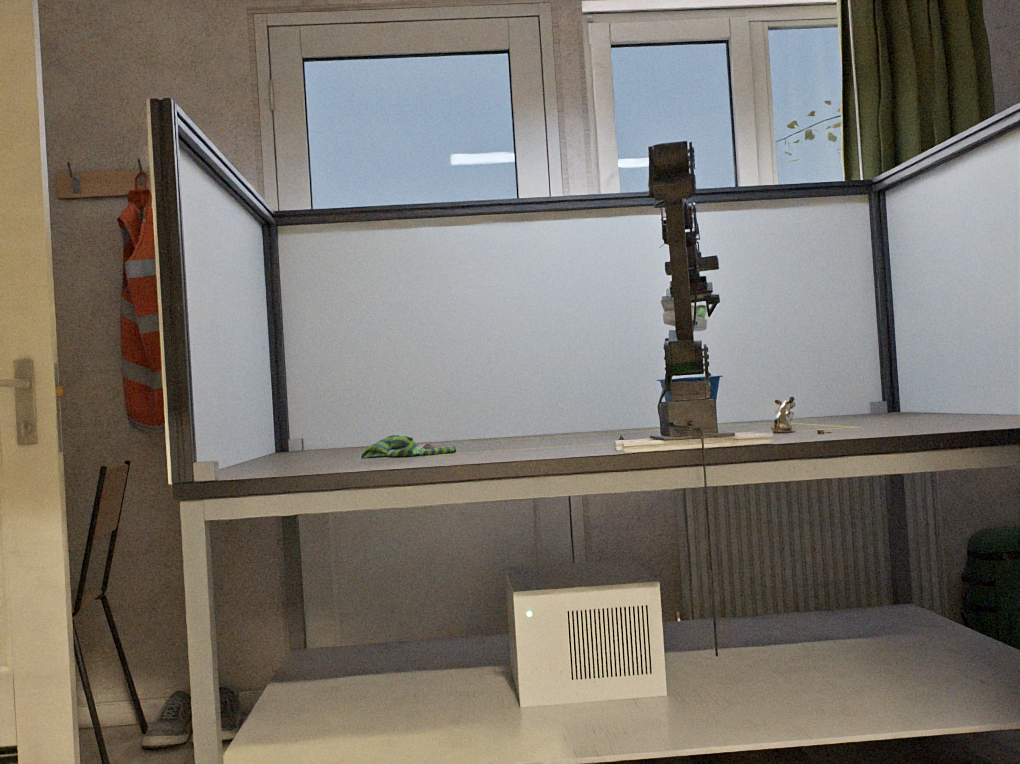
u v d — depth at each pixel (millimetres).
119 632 3505
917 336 3298
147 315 3358
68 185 3506
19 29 2412
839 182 3459
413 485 2125
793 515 3531
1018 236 2691
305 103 3601
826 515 3538
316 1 3591
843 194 3484
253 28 3575
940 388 3166
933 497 3569
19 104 2409
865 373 3491
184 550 2099
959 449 2183
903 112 3565
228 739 3215
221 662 3525
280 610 3541
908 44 3543
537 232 3445
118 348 3524
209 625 2099
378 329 3412
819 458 2168
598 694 2564
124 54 3545
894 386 3455
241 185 2814
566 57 3643
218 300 2636
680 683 2673
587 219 3454
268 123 3571
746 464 2160
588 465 2133
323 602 3553
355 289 3411
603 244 3455
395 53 3611
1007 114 2629
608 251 3456
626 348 3452
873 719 2301
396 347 3414
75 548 3501
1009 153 2709
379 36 3605
